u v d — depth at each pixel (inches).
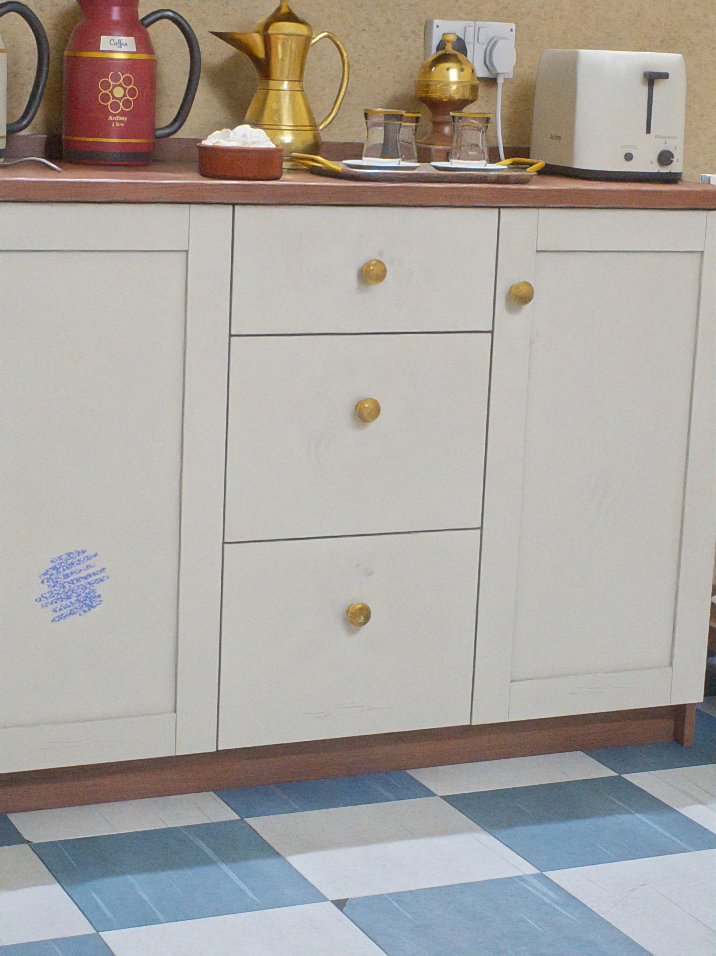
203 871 106.15
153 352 109.31
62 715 111.25
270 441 112.69
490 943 98.98
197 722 114.21
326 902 102.94
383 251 113.19
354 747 120.81
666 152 122.93
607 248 118.85
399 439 115.84
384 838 111.69
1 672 109.37
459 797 118.38
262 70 121.63
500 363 117.49
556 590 122.34
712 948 99.50
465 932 100.11
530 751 125.81
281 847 109.80
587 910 103.34
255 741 115.89
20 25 120.66
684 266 121.54
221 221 109.08
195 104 125.86
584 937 100.12
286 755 119.10
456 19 131.73
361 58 129.63
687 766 125.37
